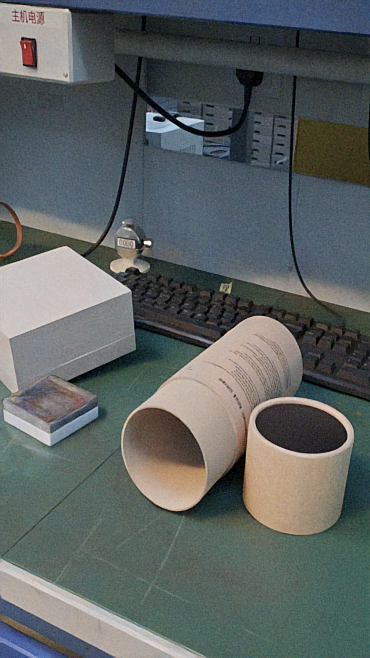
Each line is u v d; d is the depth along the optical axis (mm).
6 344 617
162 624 426
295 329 781
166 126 1261
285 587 461
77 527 497
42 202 1085
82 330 657
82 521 503
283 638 423
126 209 1017
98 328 670
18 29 643
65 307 651
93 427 614
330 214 877
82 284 689
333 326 797
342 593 460
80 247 1044
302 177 876
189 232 983
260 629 428
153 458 547
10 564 463
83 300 662
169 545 488
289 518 501
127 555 476
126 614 431
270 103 907
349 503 546
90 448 585
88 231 1065
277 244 927
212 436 489
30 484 536
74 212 1064
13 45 653
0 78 1032
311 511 499
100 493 533
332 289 915
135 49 803
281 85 891
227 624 430
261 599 450
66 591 446
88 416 615
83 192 1041
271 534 506
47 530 492
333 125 997
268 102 908
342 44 839
